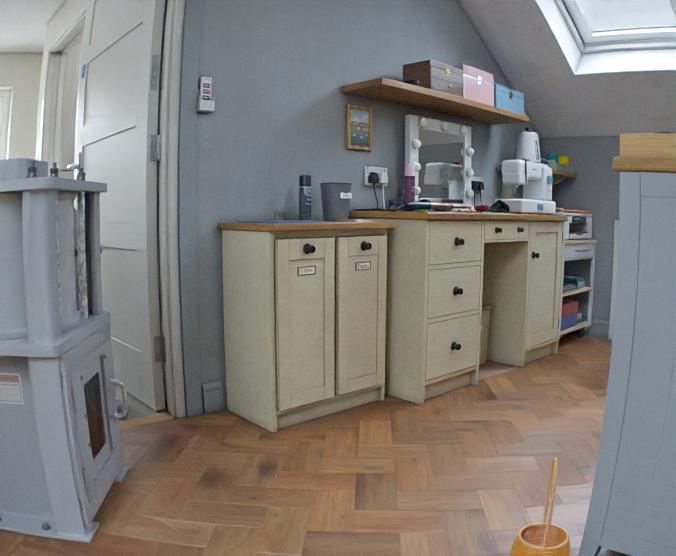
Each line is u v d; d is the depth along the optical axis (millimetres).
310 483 1614
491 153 3305
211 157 2095
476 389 2500
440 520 1395
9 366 1197
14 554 1073
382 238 2243
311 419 2141
